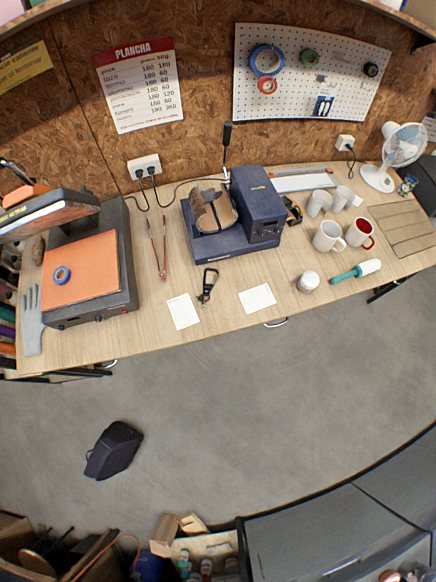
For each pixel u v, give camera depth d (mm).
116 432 1045
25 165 605
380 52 455
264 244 773
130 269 730
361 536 529
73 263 666
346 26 393
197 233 753
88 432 1235
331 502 890
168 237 842
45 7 137
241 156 913
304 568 463
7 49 241
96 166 750
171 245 828
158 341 700
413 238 823
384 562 318
